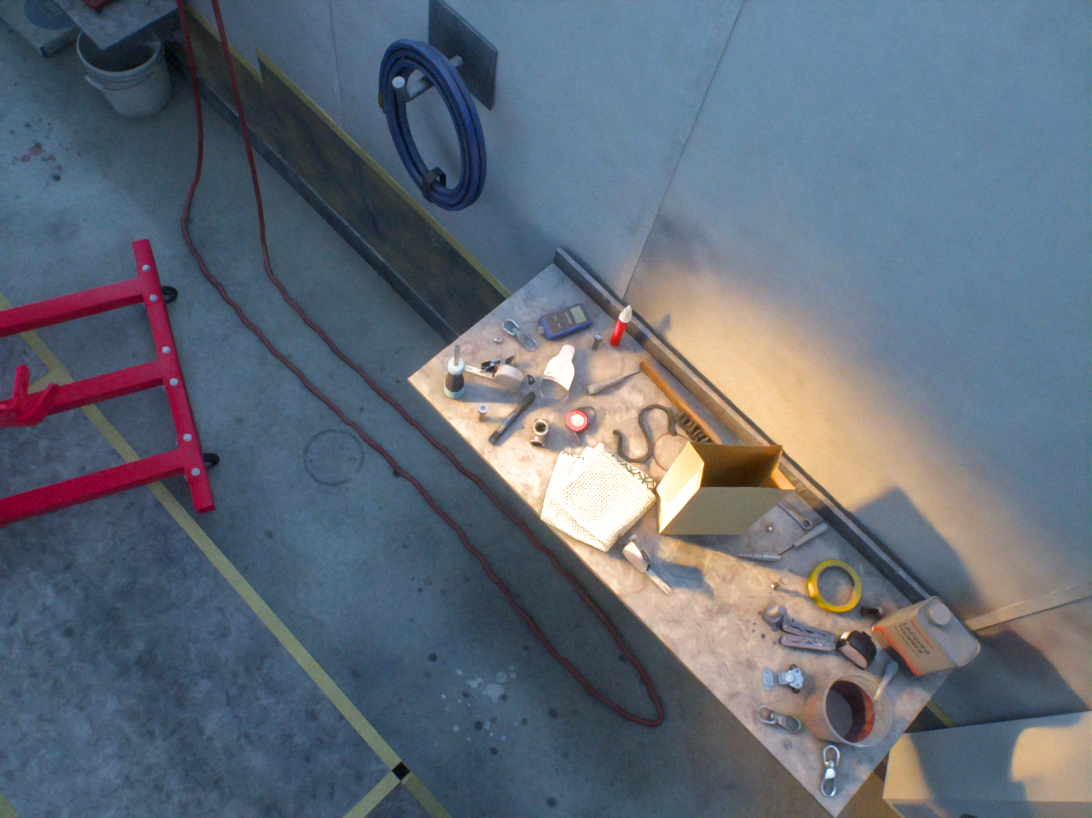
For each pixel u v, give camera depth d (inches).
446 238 93.74
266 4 90.18
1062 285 43.68
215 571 99.93
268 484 104.22
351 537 102.99
